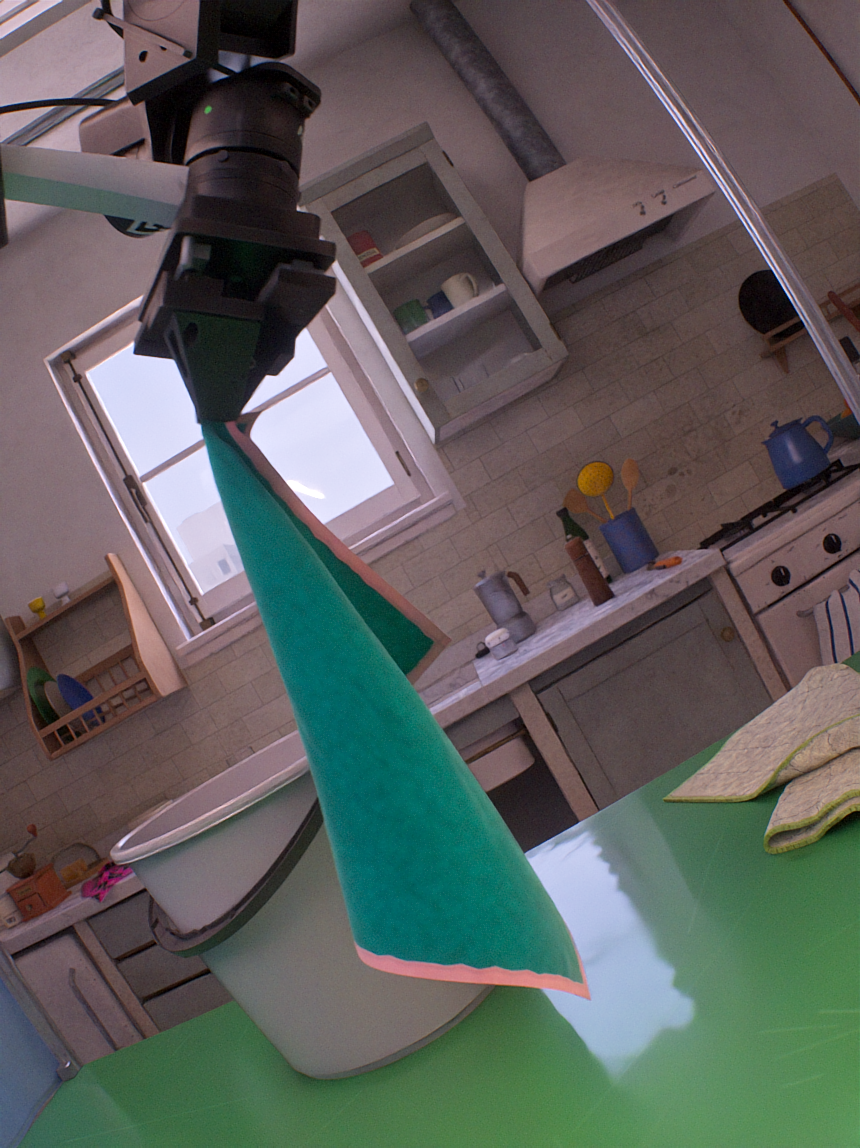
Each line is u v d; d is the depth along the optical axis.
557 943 0.396
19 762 2.822
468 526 2.802
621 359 2.792
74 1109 0.925
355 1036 0.714
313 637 0.399
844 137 2.604
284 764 0.952
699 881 0.753
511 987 0.752
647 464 2.795
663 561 2.349
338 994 0.710
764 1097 0.441
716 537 2.461
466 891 0.375
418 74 2.791
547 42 2.786
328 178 2.467
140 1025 2.248
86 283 2.808
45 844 2.824
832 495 2.236
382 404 2.902
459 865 0.378
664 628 2.230
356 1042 0.715
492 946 0.370
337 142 2.796
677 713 2.239
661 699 2.239
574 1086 0.557
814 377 2.787
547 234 2.388
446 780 0.391
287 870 0.675
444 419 2.492
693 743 2.240
